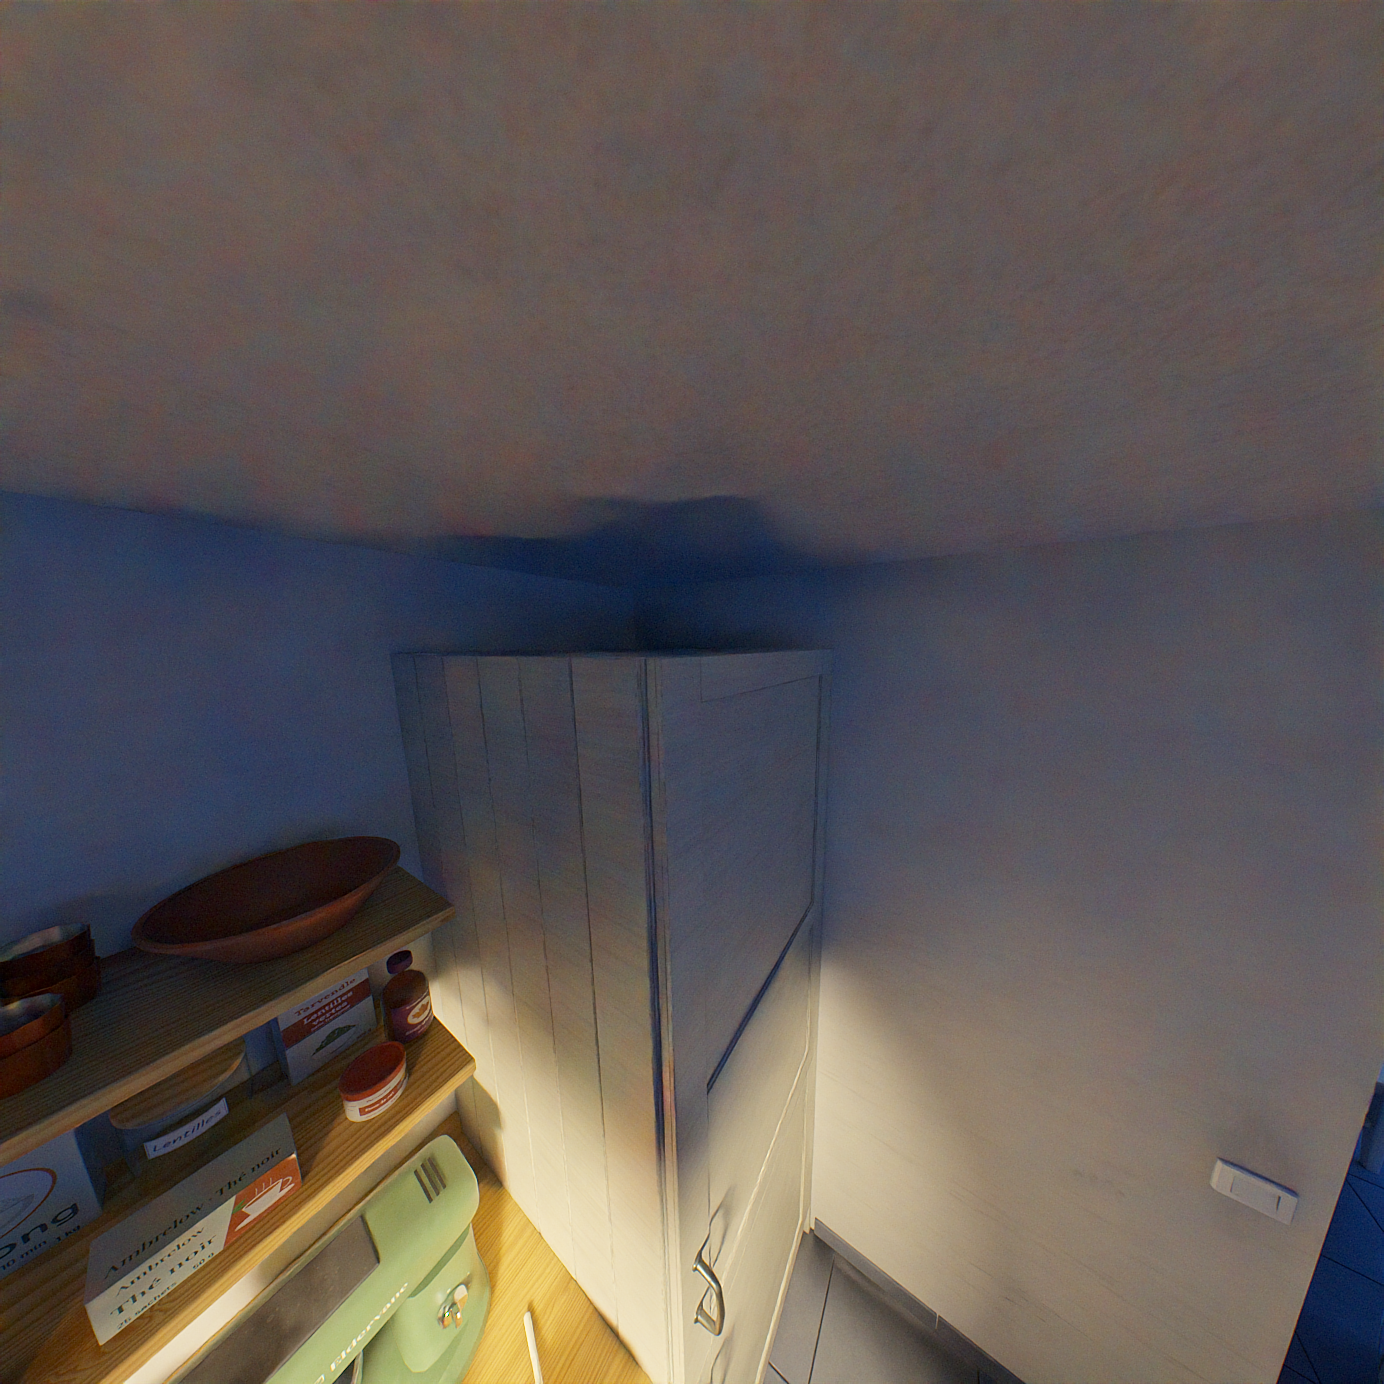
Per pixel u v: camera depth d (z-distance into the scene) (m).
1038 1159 0.808
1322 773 0.544
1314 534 0.519
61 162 0.131
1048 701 0.692
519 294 0.182
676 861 0.414
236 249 0.160
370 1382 0.541
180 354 0.217
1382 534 0.492
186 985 0.429
